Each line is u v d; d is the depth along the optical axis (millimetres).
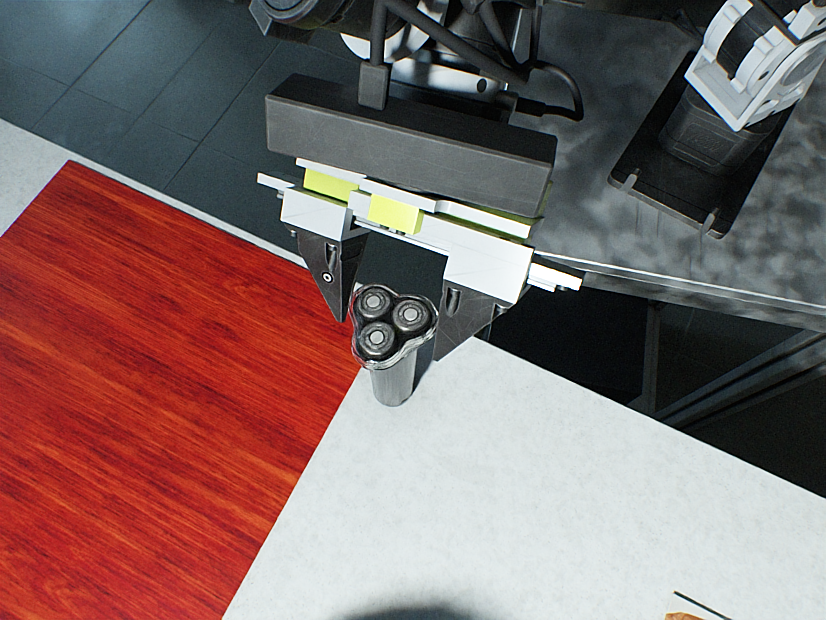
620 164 595
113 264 548
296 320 526
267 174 358
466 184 244
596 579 446
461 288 316
